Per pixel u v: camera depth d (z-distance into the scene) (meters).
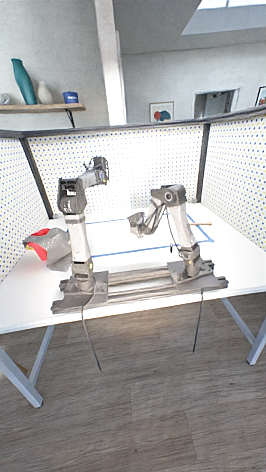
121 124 1.394
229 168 1.169
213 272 0.845
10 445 0.976
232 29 2.665
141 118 3.478
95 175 0.752
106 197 1.554
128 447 0.928
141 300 0.726
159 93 3.317
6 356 0.833
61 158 1.354
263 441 0.924
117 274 0.828
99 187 1.502
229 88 3.412
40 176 1.395
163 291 0.718
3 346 1.409
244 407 1.022
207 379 1.128
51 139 1.284
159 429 0.969
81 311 0.644
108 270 0.846
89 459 0.910
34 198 1.333
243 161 1.035
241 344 1.287
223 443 0.922
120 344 1.340
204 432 0.953
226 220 1.276
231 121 1.101
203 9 2.531
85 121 1.849
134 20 2.207
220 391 1.079
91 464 0.898
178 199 0.654
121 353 1.286
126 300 0.720
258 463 0.870
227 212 1.251
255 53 3.234
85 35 1.559
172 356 1.246
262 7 2.603
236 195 1.132
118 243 1.134
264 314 1.474
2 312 0.738
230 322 1.430
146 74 3.163
